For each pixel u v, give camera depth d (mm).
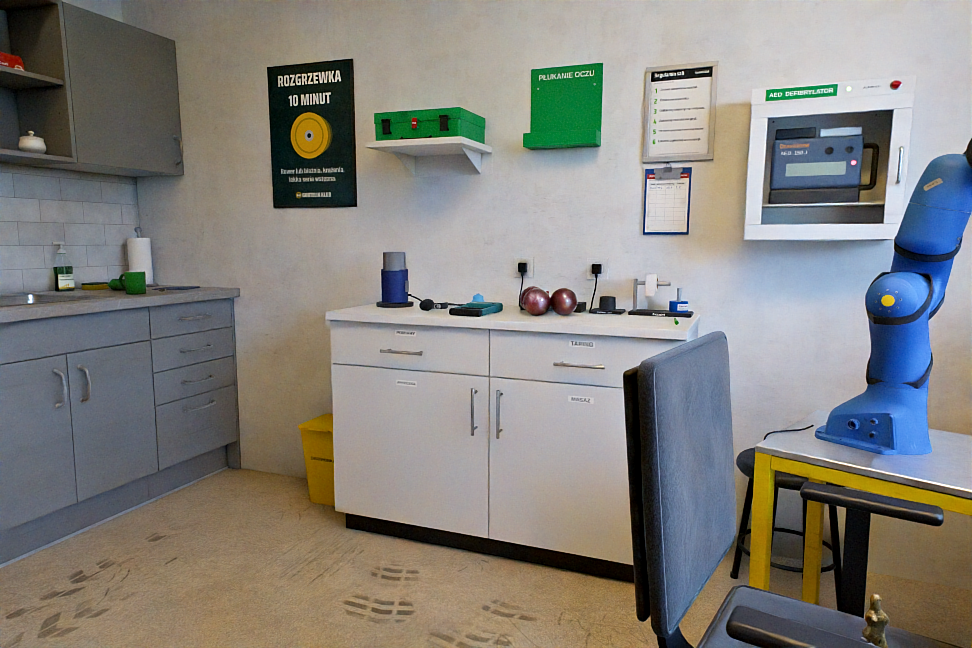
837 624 1223
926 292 1393
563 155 2595
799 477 2000
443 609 2113
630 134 2494
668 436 1023
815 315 2340
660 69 2417
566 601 2162
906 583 2307
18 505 2379
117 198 3315
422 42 2754
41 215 2979
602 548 2243
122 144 2973
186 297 2955
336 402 2570
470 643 1940
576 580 2293
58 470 2503
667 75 2417
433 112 2476
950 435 1602
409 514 2509
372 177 2916
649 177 2477
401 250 2907
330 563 2408
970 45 2097
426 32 2742
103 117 2884
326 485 2903
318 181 3003
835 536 2062
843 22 2209
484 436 2355
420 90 2783
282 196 3084
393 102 2835
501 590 2226
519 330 2238
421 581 2283
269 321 3216
